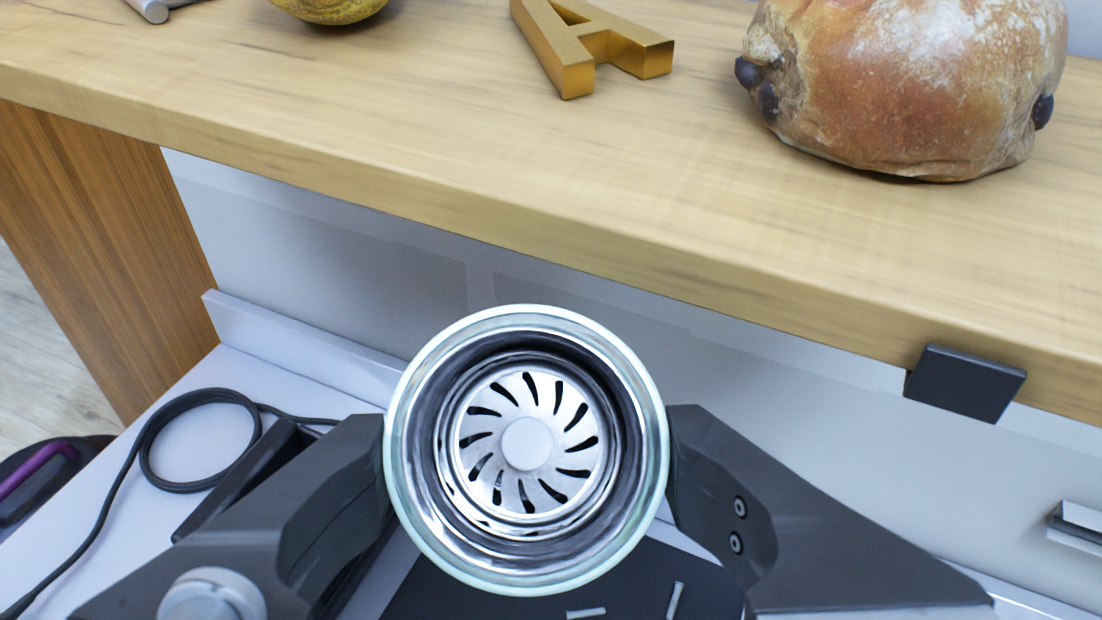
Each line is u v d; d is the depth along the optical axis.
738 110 0.267
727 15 0.331
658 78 0.286
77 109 0.307
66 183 1.016
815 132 0.229
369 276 0.639
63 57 0.312
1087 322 0.184
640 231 0.215
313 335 0.723
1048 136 0.251
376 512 0.183
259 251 0.694
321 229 0.627
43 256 1.215
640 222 0.218
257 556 0.139
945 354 0.186
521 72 0.292
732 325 0.487
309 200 0.609
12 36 0.330
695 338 0.510
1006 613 0.519
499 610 0.584
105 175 0.953
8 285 2.295
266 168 0.274
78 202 1.035
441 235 0.562
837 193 0.227
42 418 1.894
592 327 0.192
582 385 0.219
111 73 0.299
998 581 0.521
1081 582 0.491
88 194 1.007
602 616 0.578
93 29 0.334
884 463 0.504
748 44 0.245
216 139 0.276
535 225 0.230
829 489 0.546
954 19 0.201
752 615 0.123
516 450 0.206
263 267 0.709
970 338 0.186
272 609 0.125
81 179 0.989
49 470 1.230
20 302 2.233
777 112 0.244
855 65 0.213
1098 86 0.277
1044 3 0.210
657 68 0.284
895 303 0.191
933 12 0.203
